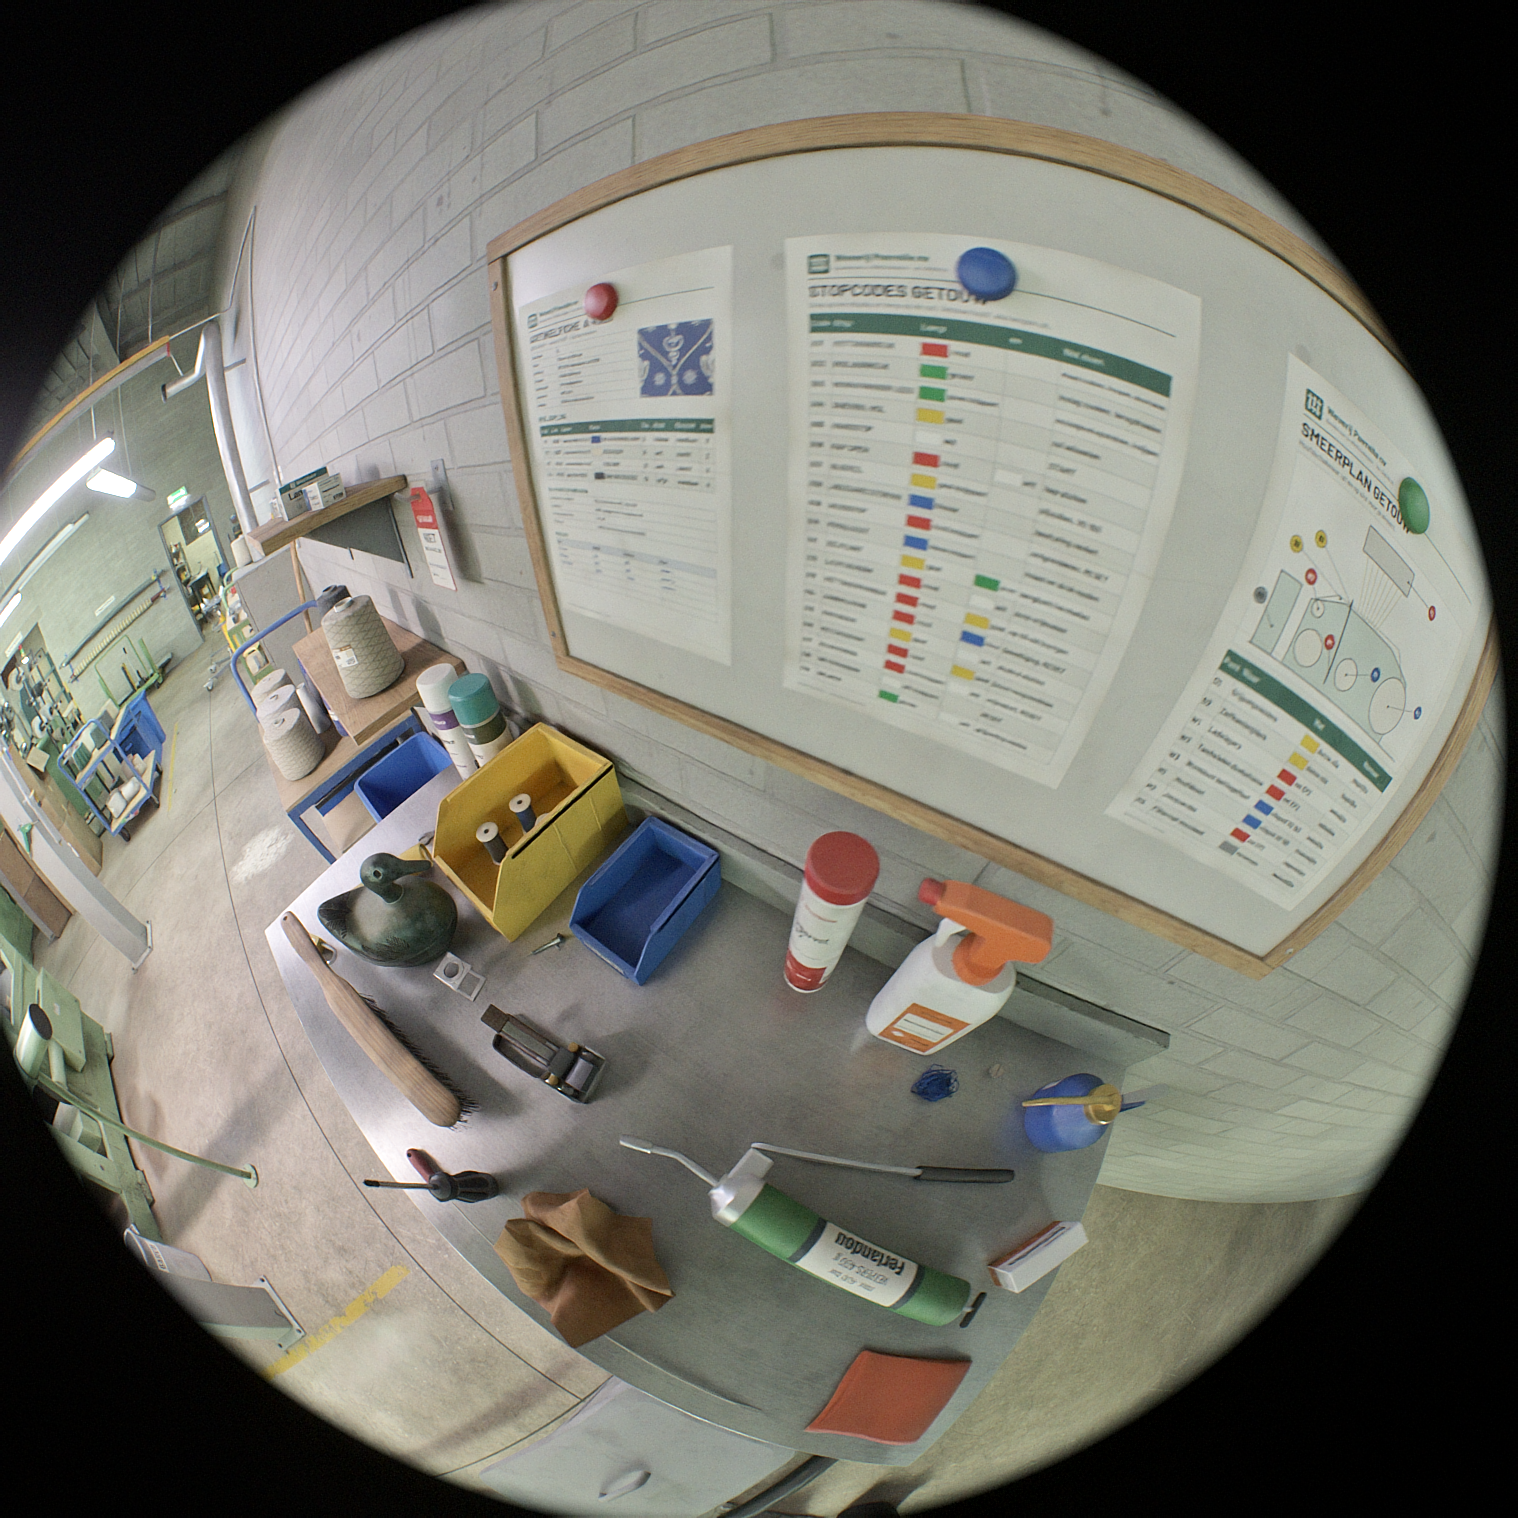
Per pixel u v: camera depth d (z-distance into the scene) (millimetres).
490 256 212
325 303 361
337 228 231
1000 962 274
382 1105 338
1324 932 141
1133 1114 414
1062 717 231
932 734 295
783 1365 165
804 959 415
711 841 545
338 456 629
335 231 237
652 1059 421
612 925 532
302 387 577
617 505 330
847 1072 406
